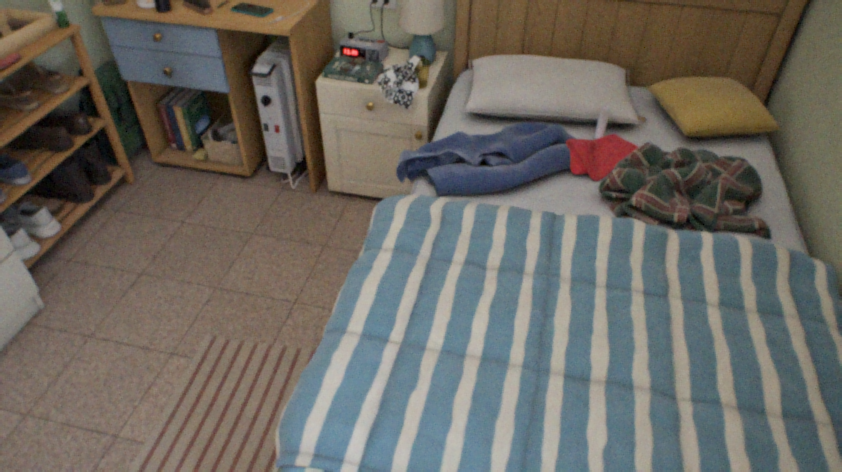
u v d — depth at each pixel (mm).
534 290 1471
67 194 2496
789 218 1779
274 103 2445
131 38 2385
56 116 2514
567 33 2337
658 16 2221
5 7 2350
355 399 1239
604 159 1968
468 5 2340
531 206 1801
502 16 2353
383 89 2263
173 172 2814
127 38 2390
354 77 2310
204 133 2871
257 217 2576
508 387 1266
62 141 2326
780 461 1139
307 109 2462
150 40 2371
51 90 2299
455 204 1711
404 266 1530
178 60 2401
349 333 1373
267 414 1869
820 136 1848
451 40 2509
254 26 2199
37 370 1991
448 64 2581
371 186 2596
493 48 2444
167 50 2383
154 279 2301
